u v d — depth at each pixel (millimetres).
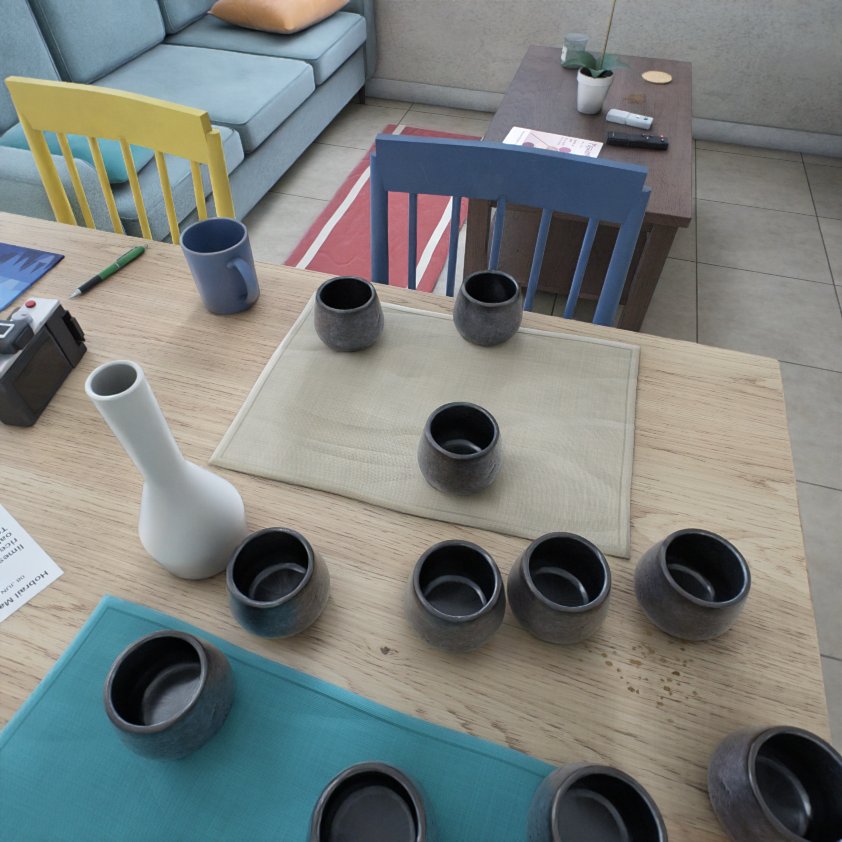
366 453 625
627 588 532
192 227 736
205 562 508
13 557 548
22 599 522
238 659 487
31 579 534
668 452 631
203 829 414
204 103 1957
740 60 2487
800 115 2570
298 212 2323
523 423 654
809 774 423
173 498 470
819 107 2529
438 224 2256
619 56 2193
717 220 2301
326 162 2586
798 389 1720
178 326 758
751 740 395
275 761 440
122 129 955
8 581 533
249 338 744
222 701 431
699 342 1848
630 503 590
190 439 639
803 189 2457
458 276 2061
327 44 2339
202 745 427
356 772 378
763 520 578
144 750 406
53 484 601
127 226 1533
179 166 1681
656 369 712
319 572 481
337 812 413
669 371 710
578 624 457
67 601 522
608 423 653
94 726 455
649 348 736
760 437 645
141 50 2204
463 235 2225
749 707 468
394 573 540
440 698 472
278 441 635
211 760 441
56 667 482
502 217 871
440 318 766
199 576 526
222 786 430
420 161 835
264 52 2289
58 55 1889
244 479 606
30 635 502
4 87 1714
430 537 564
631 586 533
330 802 410
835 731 1138
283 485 602
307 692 471
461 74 2841
